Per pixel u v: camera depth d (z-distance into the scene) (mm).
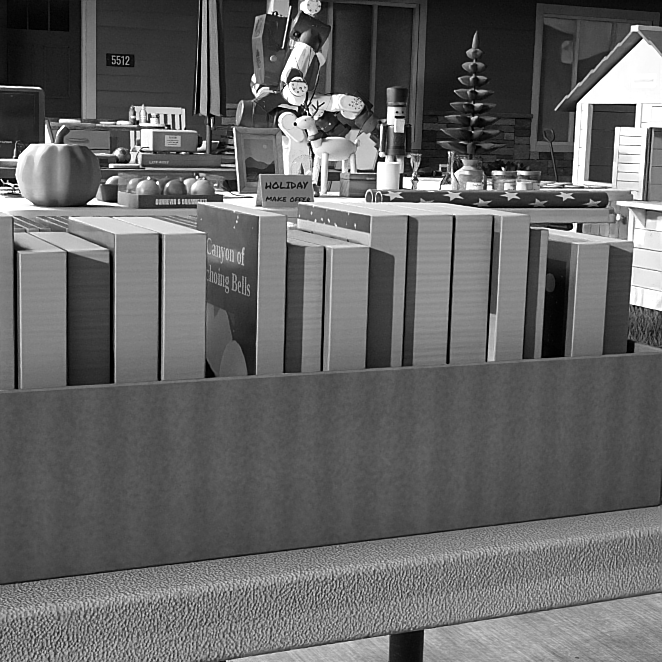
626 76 6927
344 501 709
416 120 15982
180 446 663
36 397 628
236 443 676
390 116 4214
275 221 699
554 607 739
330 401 695
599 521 769
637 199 6826
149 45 14463
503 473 750
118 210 3206
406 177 5611
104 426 645
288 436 688
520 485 757
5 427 624
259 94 5741
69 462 640
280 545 697
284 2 12770
